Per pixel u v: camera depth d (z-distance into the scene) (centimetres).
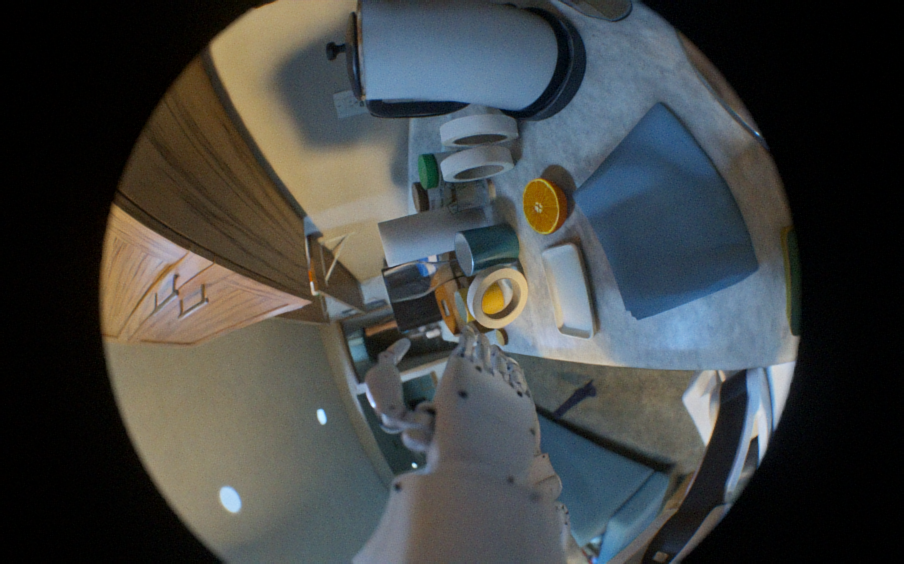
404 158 53.5
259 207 32.2
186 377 43.7
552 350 34.1
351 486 159.0
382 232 38.9
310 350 219.3
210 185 15.4
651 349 15.4
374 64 9.3
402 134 44.1
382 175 57.5
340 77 22.0
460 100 17.0
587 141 15.5
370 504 167.6
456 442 8.6
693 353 10.2
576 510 64.2
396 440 438.9
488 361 17.7
